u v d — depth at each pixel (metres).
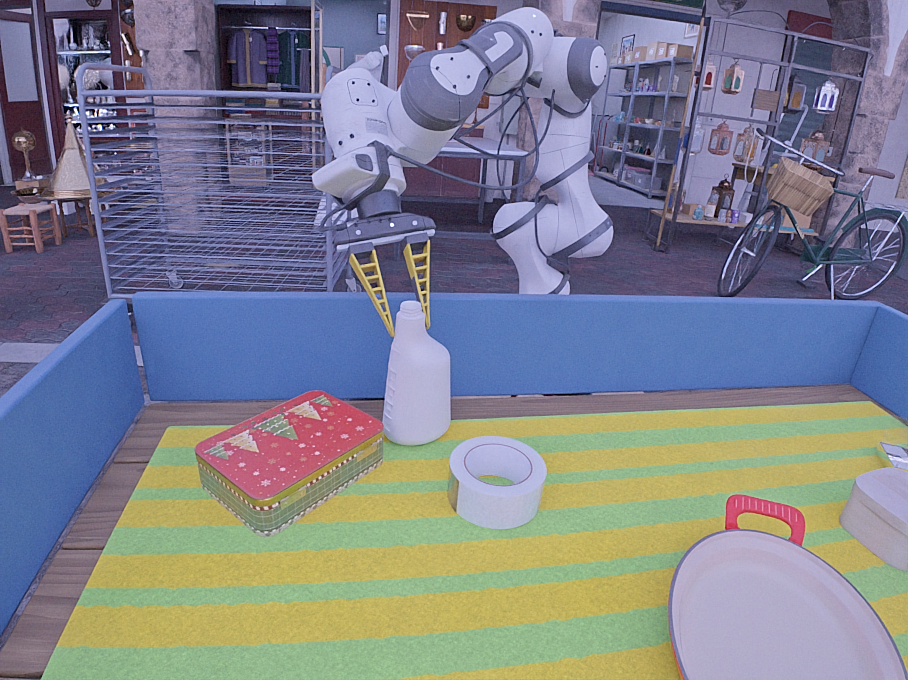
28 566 0.455
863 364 0.949
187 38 3.580
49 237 3.569
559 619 0.479
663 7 5.850
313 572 0.511
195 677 0.399
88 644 0.411
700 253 4.671
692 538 0.583
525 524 0.593
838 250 3.484
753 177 4.678
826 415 0.858
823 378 0.966
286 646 0.434
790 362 0.936
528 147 4.152
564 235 1.083
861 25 3.974
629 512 0.620
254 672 0.409
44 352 2.163
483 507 0.574
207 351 0.757
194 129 2.498
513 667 0.432
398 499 0.619
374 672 0.420
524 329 0.821
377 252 3.932
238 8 6.081
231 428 0.633
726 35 6.019
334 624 0.459
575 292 3.373
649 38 8.374
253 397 0.798
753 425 0.817
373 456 0.655
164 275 3.182
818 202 2.866
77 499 0.557
